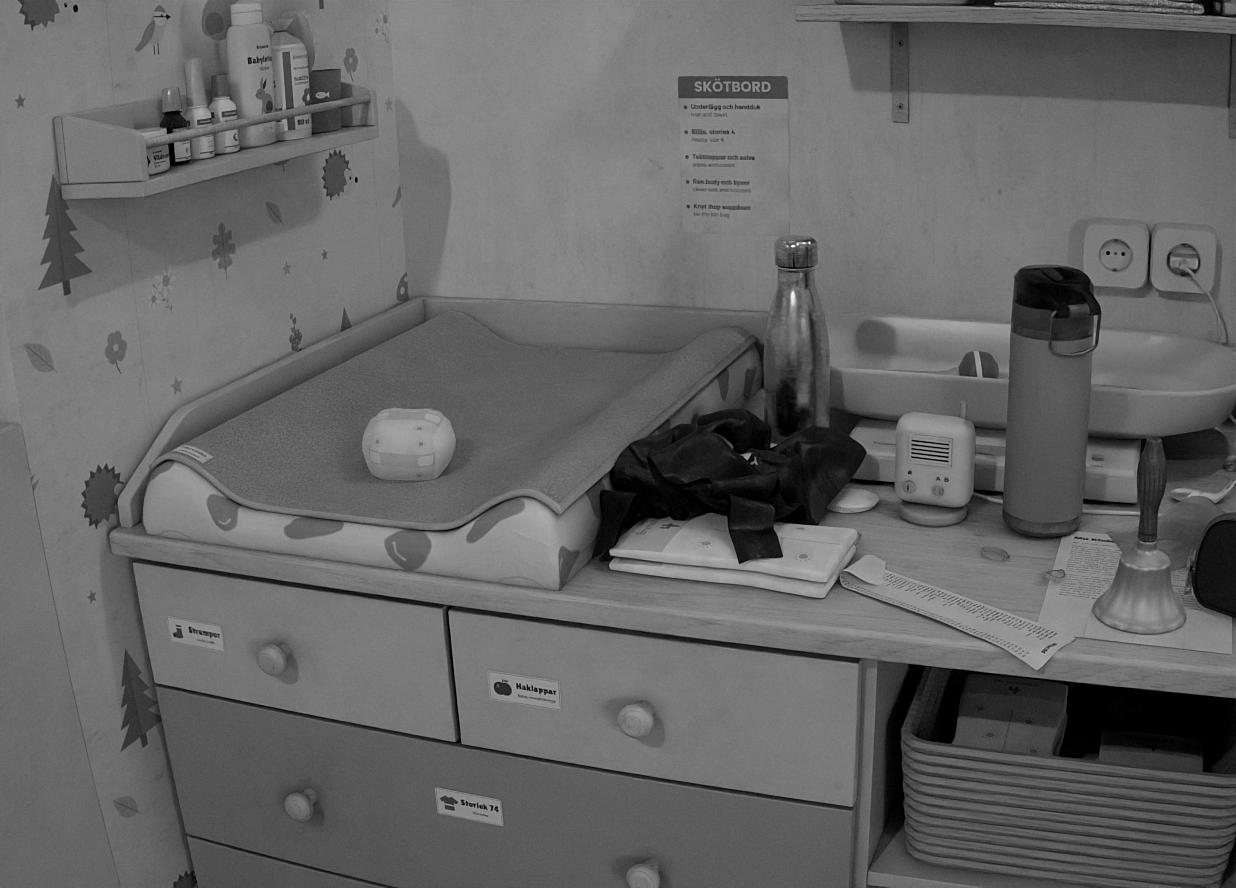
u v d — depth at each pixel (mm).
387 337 1923
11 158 1266
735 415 1420
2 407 1324
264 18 1632
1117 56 1593
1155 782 1163
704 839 1305
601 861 1358
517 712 1332
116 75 1395
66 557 1399
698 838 1307
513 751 1349
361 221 1899
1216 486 1447
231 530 1378
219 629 1436
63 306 1363
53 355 1356
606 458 1370
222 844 1556
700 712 1260
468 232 1975
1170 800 1162
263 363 1714
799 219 1803
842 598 1226
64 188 1333
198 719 1494
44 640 1353
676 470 1324
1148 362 1646
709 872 1316
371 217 1923
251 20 1488
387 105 1930
